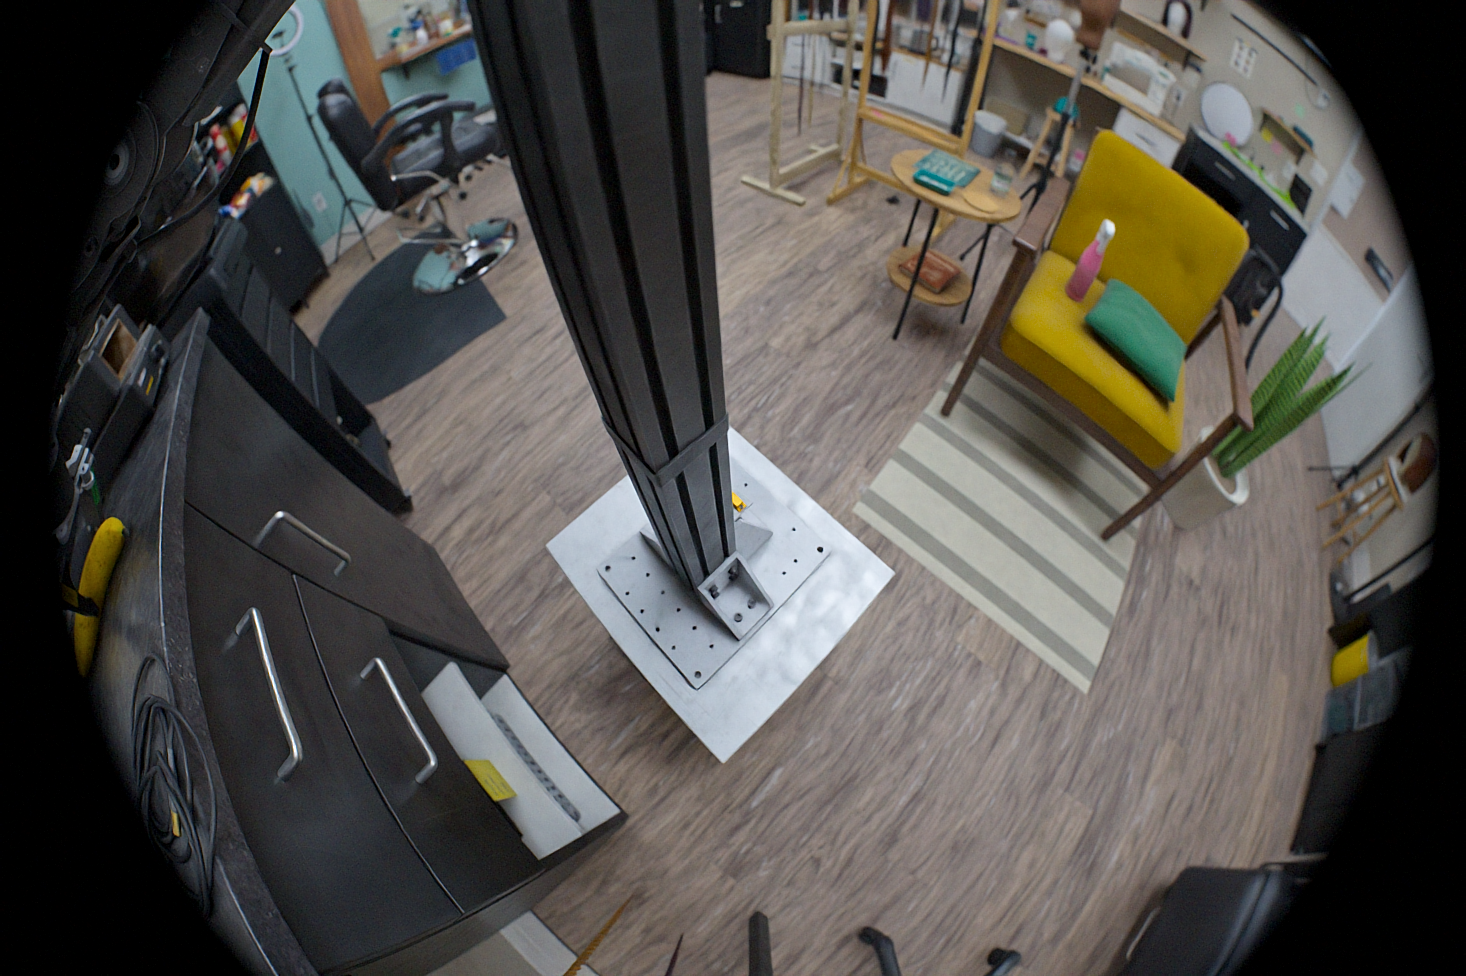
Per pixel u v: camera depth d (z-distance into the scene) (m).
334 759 0.213
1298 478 1.114
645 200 0.148
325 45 1.103
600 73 0.103
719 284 1.572
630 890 0.682
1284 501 1.061
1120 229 0.879
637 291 0.185
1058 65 1.527
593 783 0.713
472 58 1.796
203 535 0.198
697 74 0.124
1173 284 0.831
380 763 0.264
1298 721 0.595
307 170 1.519
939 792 0.780
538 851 0.493
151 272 0.325
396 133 1.002
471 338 1.478
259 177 1.203
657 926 0.639
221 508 0.244
